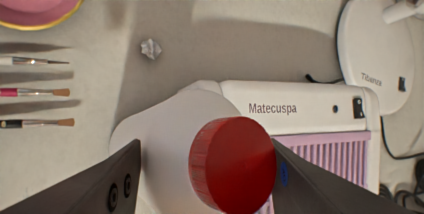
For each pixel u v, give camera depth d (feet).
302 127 0.945
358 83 1.402
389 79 1.478
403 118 1.660
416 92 1.732
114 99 0.978
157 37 1.057
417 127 1.713
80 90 0.934
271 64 1.275
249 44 1.231
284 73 1.303
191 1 1.126
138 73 1.018
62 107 0.909
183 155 0.404
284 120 0.913
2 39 0.852
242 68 1.208
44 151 0.880
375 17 1.478
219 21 1.175
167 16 1.079
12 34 0.864
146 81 1.029
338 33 1.430
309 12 1.395
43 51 0.896
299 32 1.358
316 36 1.404
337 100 1.021
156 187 0.424
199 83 0.835
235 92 0.842
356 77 1.399
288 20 1.334
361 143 1.069
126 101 0.994
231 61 1.187
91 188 0.272
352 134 1.043
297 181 0.314
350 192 0.261
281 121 0.907
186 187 0.404
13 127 0.807
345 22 1.414
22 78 0.868
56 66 0.909
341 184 0.277
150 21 1.050
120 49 0.997
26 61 0.826
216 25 1.167
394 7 1.446
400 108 1.654
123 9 1.011
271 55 1.278
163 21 1.071
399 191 1.564
